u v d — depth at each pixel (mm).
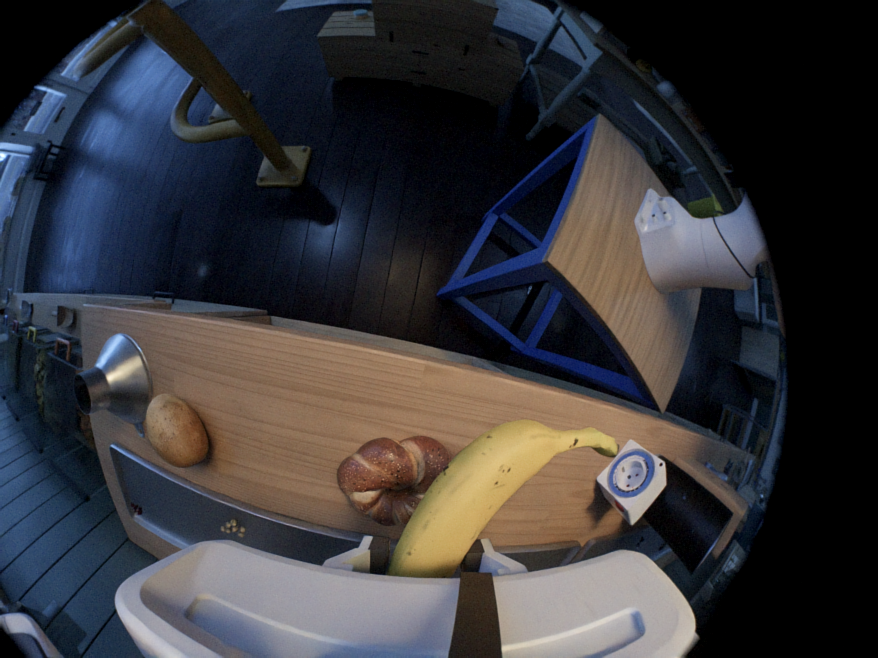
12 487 228
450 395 228
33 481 310
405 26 339
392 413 238
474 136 824
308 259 1062
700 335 783
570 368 622
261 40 650
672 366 259
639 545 241
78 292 1230
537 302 994
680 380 912
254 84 805
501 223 931
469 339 1073
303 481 266
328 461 256
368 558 113
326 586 75
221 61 714
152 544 359
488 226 828
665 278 201
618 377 425
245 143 930
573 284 268
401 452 216
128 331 249
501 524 258
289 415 249
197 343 242
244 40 637
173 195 1022
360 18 366
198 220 1052
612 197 215
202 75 274
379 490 231
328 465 258
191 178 993
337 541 280
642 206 197
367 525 273
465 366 241
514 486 95
